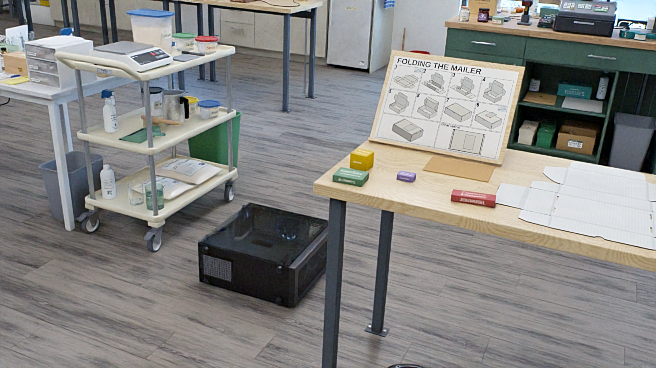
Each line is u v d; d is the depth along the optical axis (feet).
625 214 5.495
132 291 9.052
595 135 14.162
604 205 5.653
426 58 6.941
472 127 6.620
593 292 9.551
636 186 6.098
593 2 13.511
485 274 9.902
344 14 21.693
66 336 8.055
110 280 9.292
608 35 13.004
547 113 15.731
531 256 10.497
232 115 11.282
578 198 5.772
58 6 27.019
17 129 15.186
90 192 10.391
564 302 9.265
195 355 7.821
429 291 9.384
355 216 11.603
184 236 10.624
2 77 10.216
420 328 8.531
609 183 6.140
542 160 6.681
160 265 9.737
